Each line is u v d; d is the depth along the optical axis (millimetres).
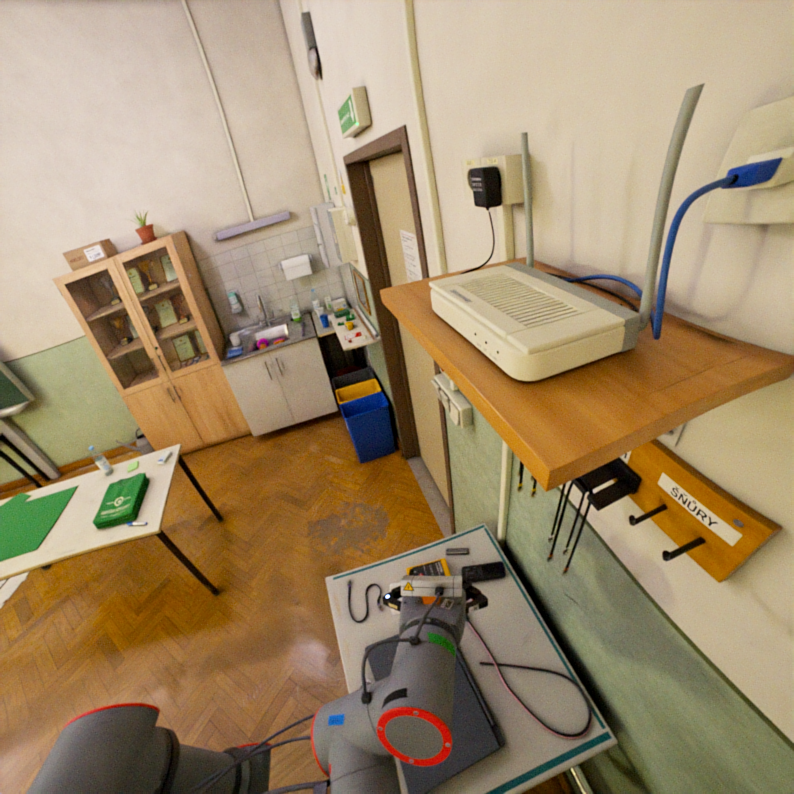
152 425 2994
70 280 2216
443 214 821
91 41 1957
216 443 3340
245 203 2700
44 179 2197
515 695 687
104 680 1637
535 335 271
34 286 2495
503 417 252
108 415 3248
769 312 246
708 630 381
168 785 446
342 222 2048
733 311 269
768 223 214
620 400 240
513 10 387
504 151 509
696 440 339
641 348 288
